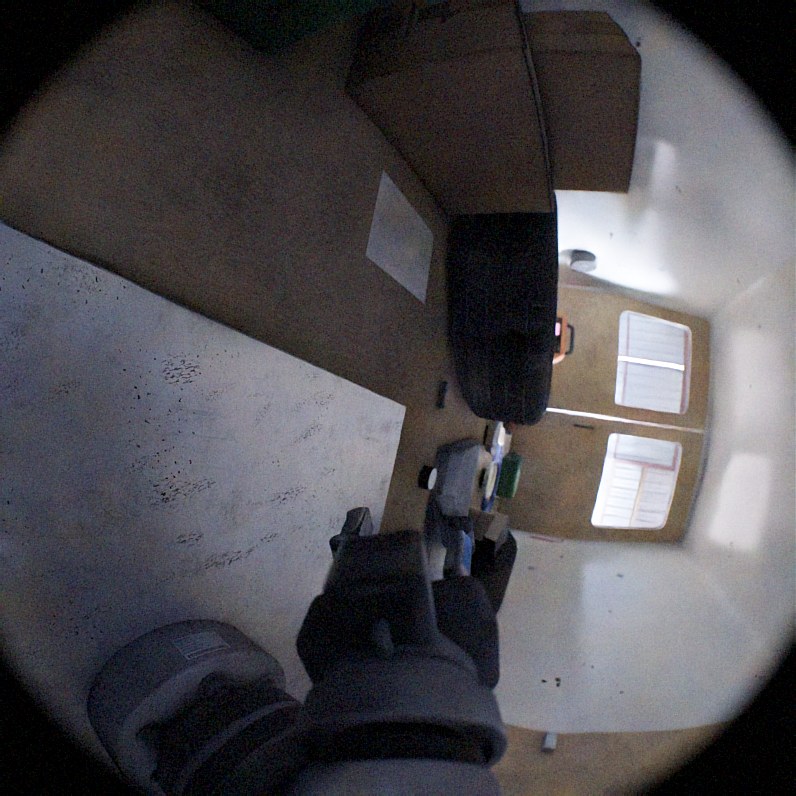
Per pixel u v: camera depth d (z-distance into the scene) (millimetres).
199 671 129
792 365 626
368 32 232
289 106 201
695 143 484
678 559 1242
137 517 143
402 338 450
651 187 783
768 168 349
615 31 140
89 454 118
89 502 116
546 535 1810
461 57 188
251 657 169
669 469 4673
